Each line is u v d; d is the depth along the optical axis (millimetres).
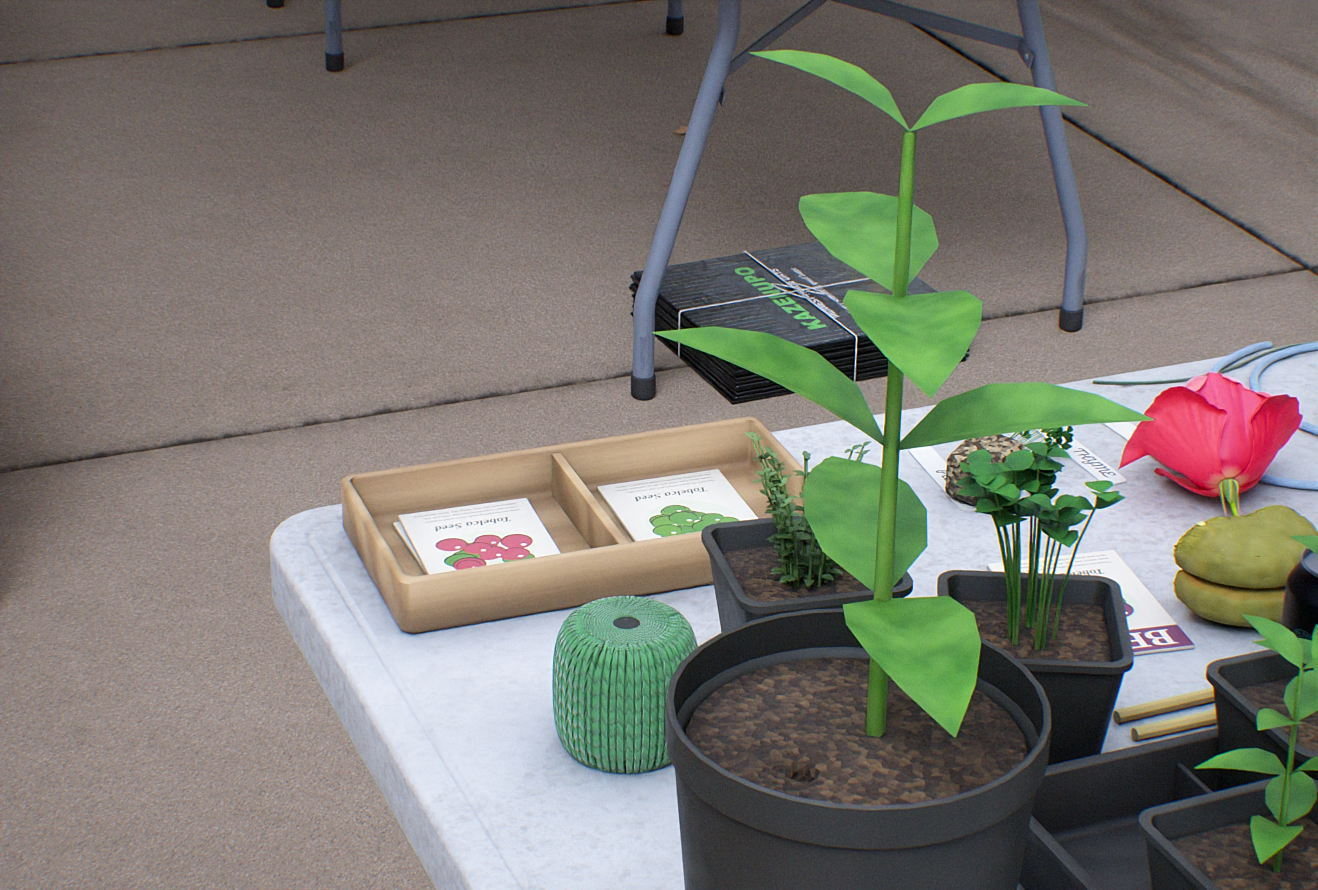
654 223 4147
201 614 3047
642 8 5141
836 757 1139
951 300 1038
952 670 1064
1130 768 1350
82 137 4442
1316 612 1388
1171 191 4305
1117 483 1709
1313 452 1756
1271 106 4682
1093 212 4218
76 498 3295
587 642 1379
